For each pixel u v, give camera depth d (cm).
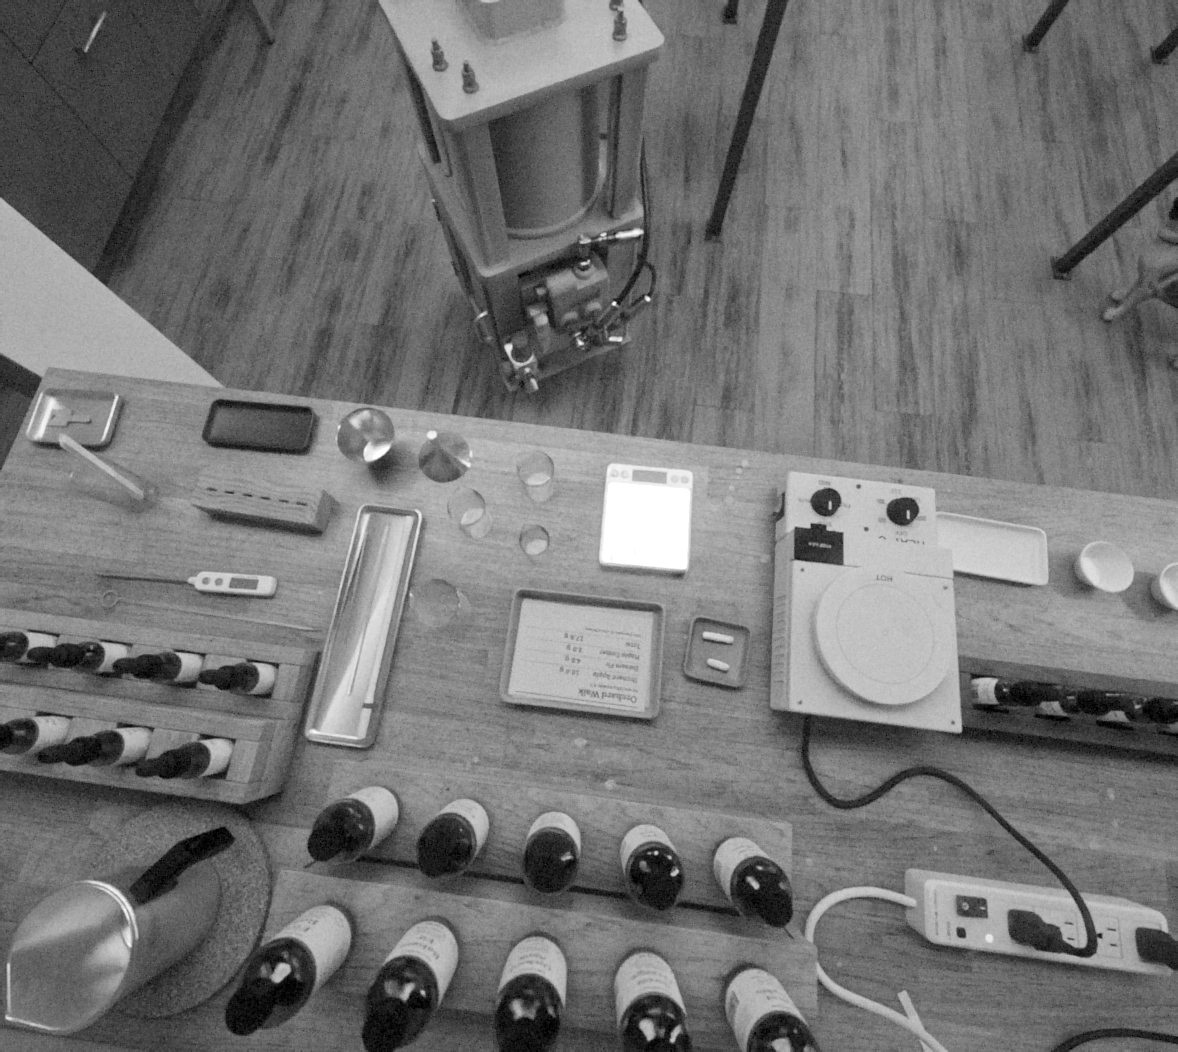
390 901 44.4
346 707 59.6
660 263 185.2
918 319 179.5
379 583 63.4
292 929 38.6
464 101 91.4
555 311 137.8
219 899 53.7
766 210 191.4
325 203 191.5
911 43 214.0
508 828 51.3
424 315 179.2
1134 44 214.3
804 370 174.2
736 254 186.3
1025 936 49.5
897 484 62.1
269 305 180.0
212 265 184.2
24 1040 51.0
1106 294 182.5
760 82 140.7
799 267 184.9
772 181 195.0
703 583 63.9
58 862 55.7
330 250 186.0
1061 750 59.0
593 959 43.4
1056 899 52.1
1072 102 205.9
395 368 173.7
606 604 62.6
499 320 141.4
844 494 61.6
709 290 182.3
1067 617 63.0
